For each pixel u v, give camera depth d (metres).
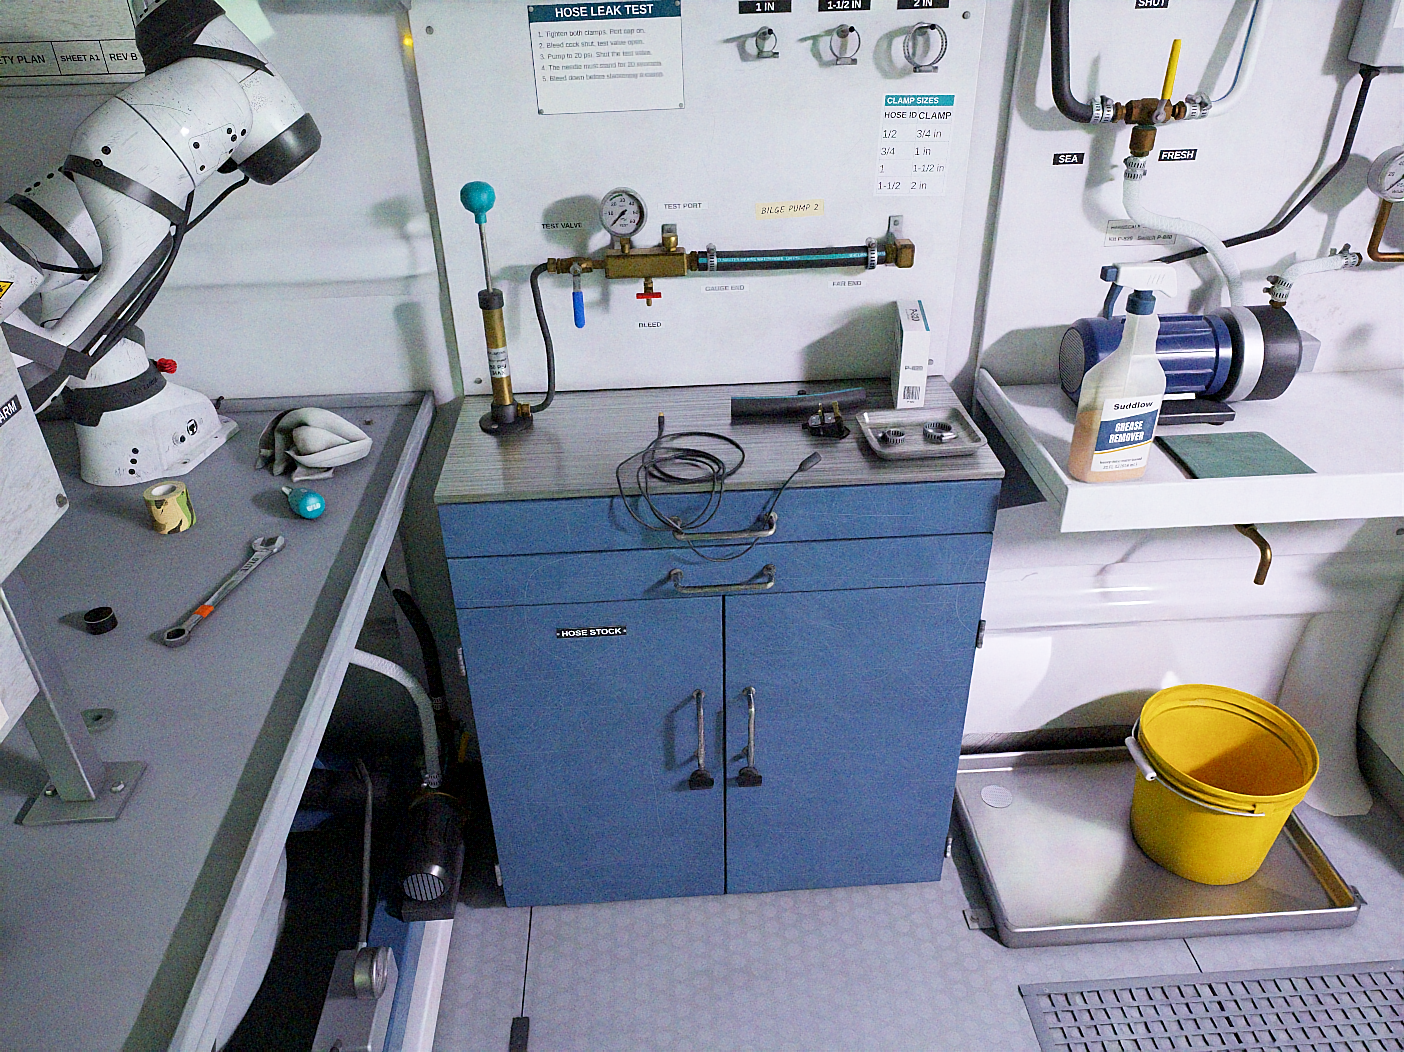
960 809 1.994
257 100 1.165
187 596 1.208
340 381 1.631
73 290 1.364
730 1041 1.647
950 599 1.504
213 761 0.977
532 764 1.624
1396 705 2.003
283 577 1.238
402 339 1.601
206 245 1.492
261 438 1.493
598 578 1.450
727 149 1.464
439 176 1.461
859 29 1.394
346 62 1.395
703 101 1.429
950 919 1.832
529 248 1.521
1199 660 2.036
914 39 1.404
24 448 0.773
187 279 1.494
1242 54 1.400
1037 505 1.803
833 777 1.677
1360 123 1.496
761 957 1.775
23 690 0.838
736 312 1.590
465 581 1.439
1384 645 2.028
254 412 1.634
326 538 1.311
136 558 1.280
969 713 2.073
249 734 1.008
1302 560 1.923
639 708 1.577
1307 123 1.491
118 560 1.277
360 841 2.009
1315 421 1.547
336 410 1.635
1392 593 1.953
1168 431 1.528
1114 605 1.905
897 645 1.543
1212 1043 1.624
